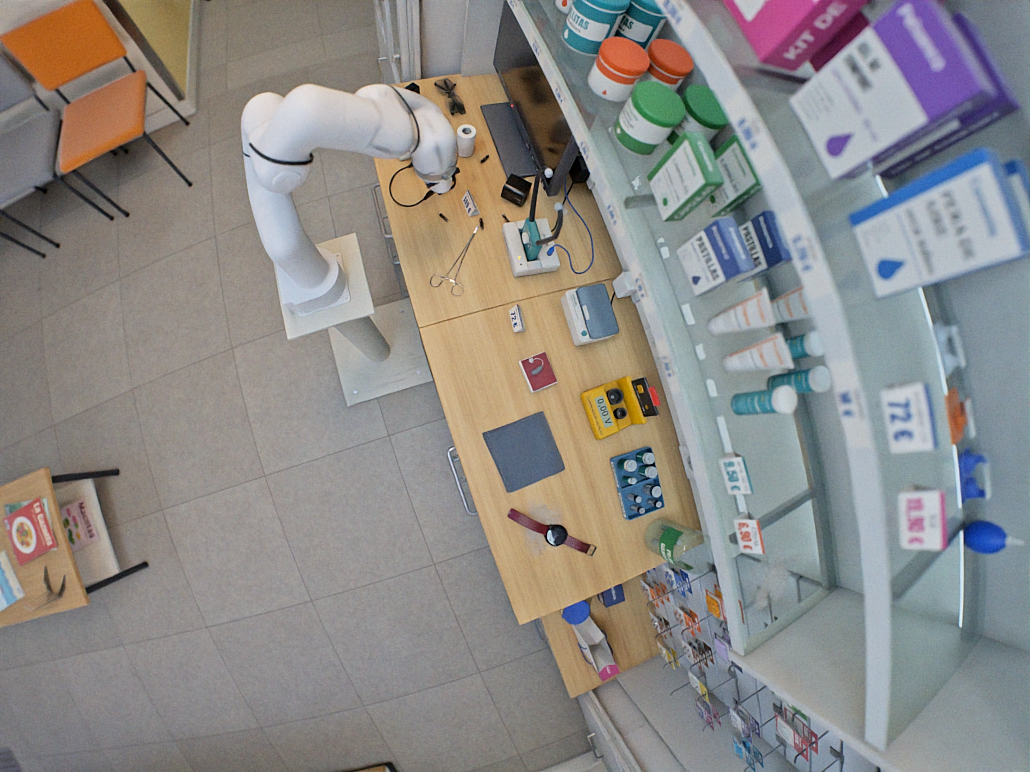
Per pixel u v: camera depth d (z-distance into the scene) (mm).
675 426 883
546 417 878
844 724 307
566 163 716
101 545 1200
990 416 279
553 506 870
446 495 1699
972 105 146
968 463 274
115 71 1047
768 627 535
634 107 430
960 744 210
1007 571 271
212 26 1532
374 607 1605
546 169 630
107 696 1252
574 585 869
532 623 1737
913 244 213
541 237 858
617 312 925
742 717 797
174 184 1492
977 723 216
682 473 936
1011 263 223
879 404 422
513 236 845
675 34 491
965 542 273
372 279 1686
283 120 369
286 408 1583
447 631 1660
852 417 258
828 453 528
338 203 1668
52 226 1317
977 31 148
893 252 231
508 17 658
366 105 425
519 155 888
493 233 878
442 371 840
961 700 248
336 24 1694
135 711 1283
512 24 656
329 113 386
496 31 756
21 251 1265
